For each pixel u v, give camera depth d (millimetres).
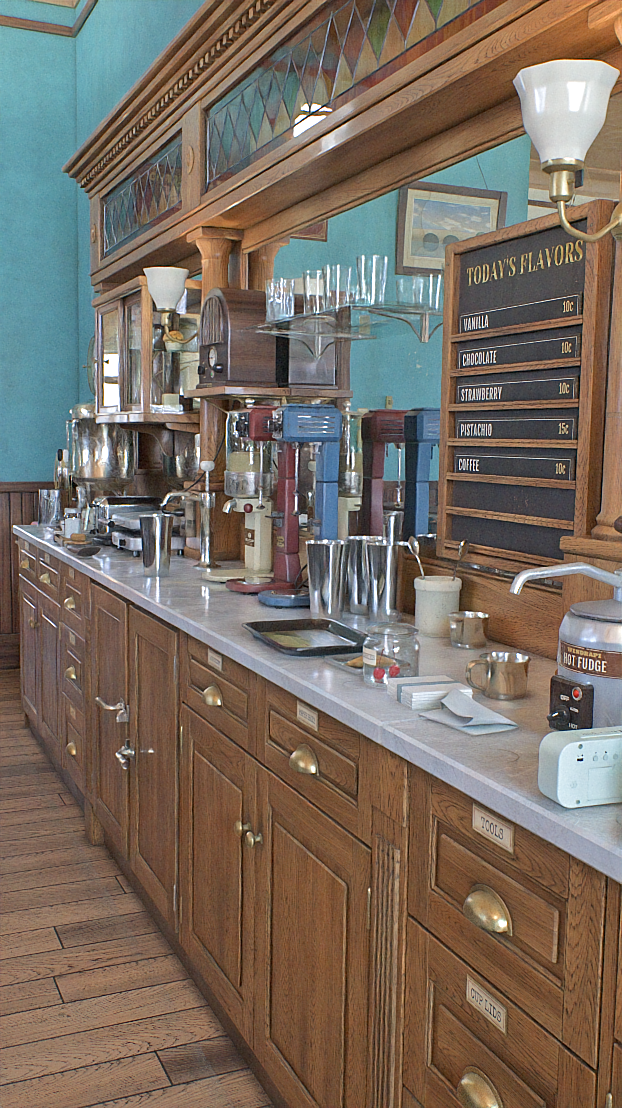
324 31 2724
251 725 2078
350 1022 1705
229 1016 2361
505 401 2081
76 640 3614
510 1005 1287
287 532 2818
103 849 3428
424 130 2283
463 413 2240
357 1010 1680
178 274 3359
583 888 1151
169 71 3336
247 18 2809
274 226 3171
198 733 2394
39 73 5751
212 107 3270
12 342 5848
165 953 2746
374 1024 1618
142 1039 2354
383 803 1560
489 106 2112
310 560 2361
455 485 2278
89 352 5256
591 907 1139
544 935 1222
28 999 2513
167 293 3362
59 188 5859
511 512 2091
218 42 3003
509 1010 1289
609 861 1080
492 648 2097
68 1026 2401
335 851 1737
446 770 1369
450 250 2228
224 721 2226
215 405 3380
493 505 2148
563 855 1181
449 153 2267
